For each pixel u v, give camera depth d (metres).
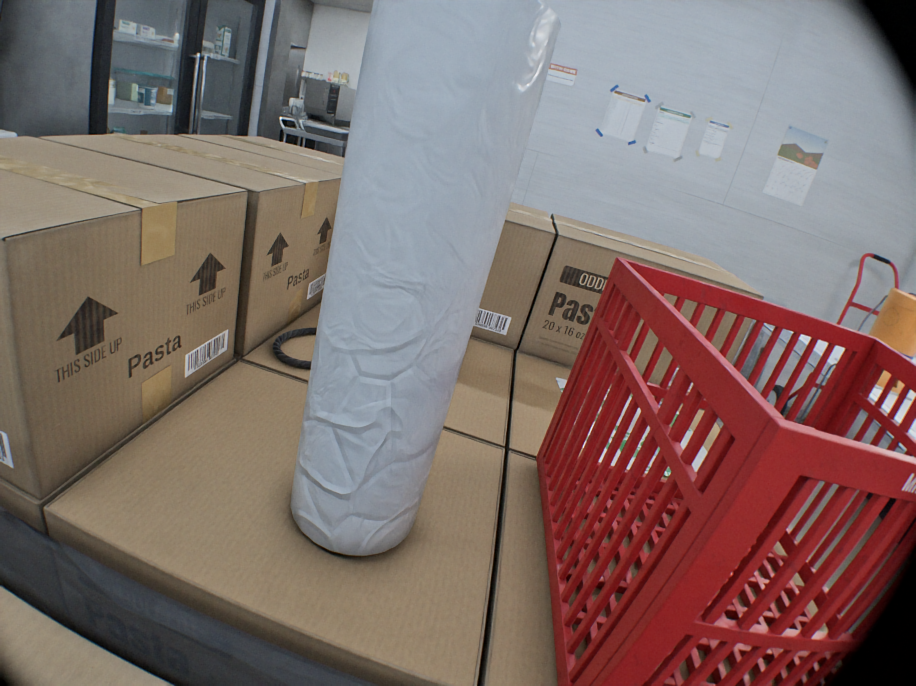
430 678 0.328
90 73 2.025
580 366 0.525
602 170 2.966
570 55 2.786
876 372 0.462
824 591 0.440
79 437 0.408
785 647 0.241
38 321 0.333
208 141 0.932
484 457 0.594
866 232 2.687
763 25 2.471
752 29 2.495
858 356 0.482
